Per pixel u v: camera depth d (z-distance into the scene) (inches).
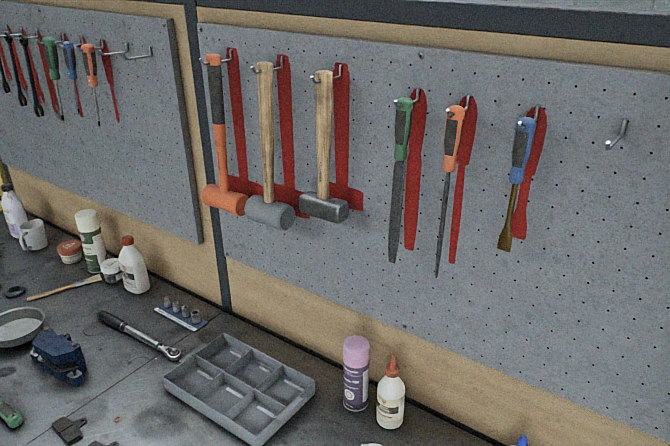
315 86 38.82
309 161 45.25
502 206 36.54
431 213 40.11
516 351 40.37
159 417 48.71
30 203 83.78
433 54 35.29
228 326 59.85
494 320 40.46
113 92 57.78
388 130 39.54
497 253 38.14
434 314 43.65
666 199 30.50
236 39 44.82
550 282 36.61
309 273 50.64
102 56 56.47
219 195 48.95
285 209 44.86
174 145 55.27
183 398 49.97
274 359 52.83
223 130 46.46
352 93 40.14
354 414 48.73
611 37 29.83
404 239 42.45
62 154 69.93
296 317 55.72
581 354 37.31
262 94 41.77
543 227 35.41
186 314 60.76
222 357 55.26
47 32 61.05
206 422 48.14
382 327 48.92
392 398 45.42
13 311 60.23
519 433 44.31
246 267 57.46
